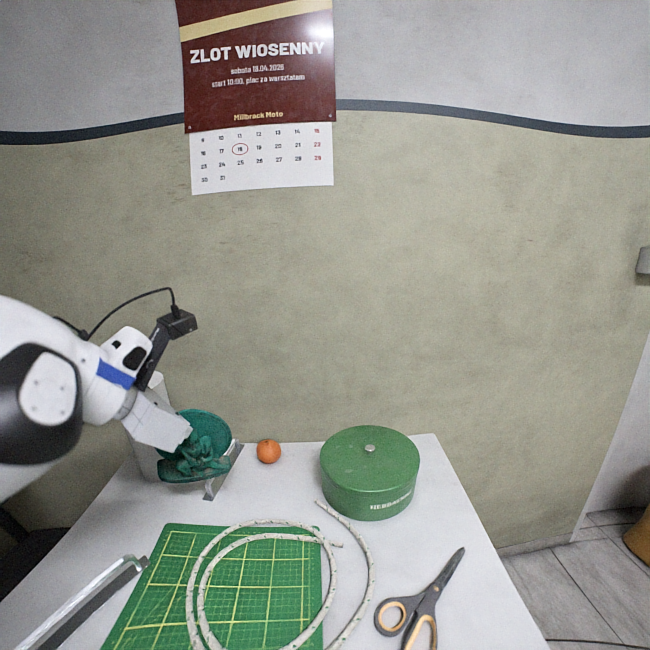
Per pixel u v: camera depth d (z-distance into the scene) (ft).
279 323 2.232
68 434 0.684
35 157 1.769
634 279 2.244
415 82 1.764
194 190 1.924
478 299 2.240
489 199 2.021
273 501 1.858
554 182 1.983
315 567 1.386
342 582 1.307
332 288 2.173
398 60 1.714
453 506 1.734
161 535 1.519
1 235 1.912
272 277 2.132
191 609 1.130
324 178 1.947
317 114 1.810
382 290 2.192
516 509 3.019
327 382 2.386
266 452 2.162
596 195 2.015
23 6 1.551
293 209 2.004
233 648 1.021
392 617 1.124
